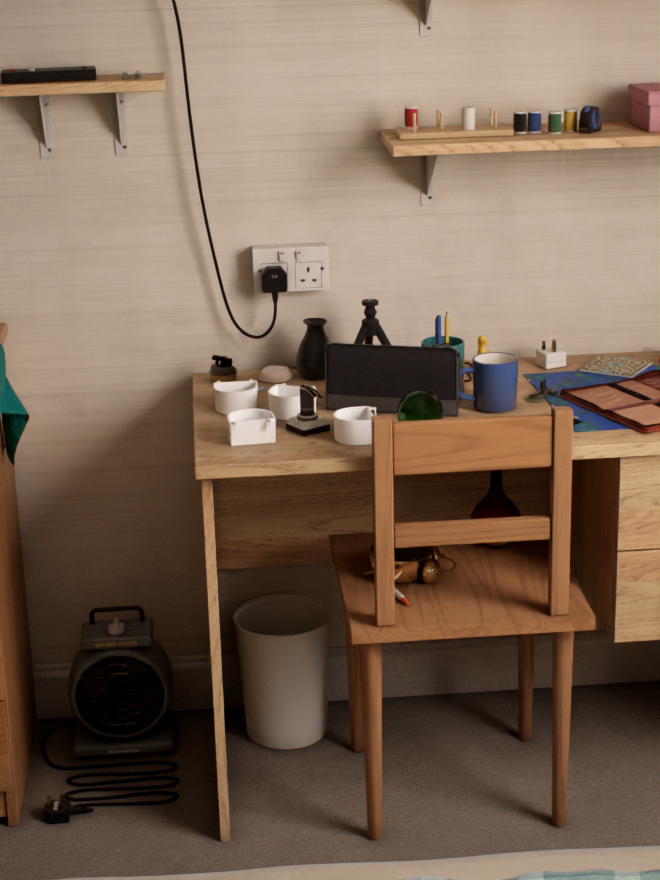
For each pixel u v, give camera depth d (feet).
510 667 11.634
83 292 10.577
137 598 11.279
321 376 10.484
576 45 10.348
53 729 11.266
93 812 10.289
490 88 10.387
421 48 10.272
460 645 11.565
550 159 10.562
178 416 10.893
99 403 10.819
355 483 10.985
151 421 10.888
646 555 9.504
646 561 9.516
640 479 9.351
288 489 10.958
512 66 10.355
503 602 9.568
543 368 10.643
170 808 10.311
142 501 11.060
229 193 10.456
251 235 10.553
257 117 10.321
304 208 10.527
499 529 9.188
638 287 10.882
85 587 11.221
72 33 10.065
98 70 10.148
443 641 11.556
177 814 10.243
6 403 10.044
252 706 10.950
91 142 10.282
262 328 10.753
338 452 9.201
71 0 10.004
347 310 10.763
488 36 10.284
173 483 11.038
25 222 10.404
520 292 10.824
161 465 10.991
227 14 10.108
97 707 11.068
